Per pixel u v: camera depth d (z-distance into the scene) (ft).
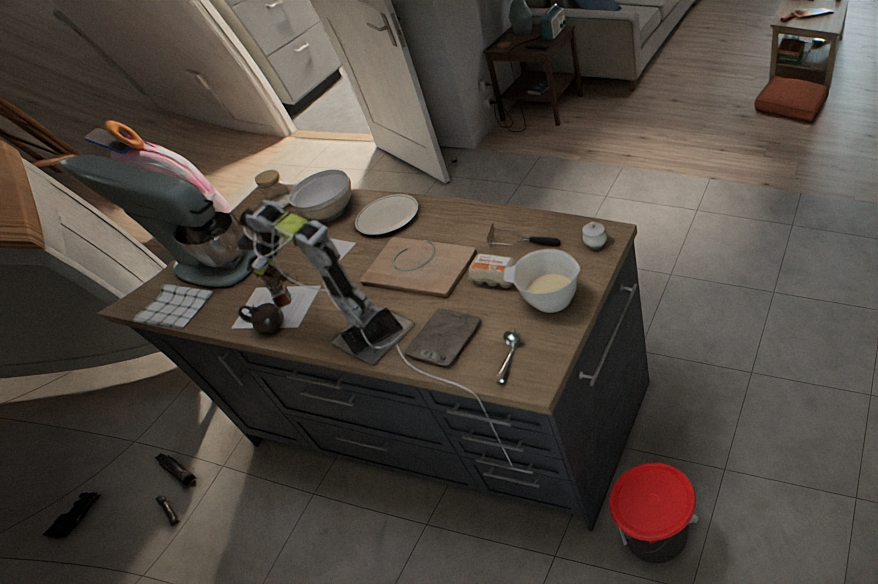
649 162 13.440
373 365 6.448
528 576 8.342
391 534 8.703
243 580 8.314
